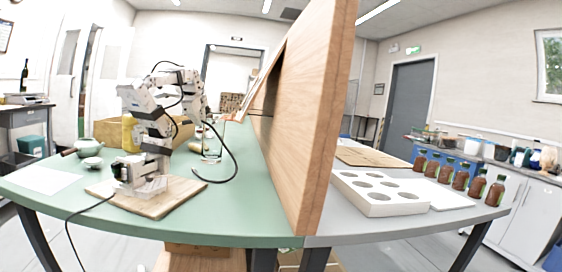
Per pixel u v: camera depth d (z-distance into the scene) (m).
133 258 0.984
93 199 0.322
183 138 0.865
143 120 0.385
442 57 2.791
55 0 1.370
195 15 3.763
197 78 0.481
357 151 1.134
